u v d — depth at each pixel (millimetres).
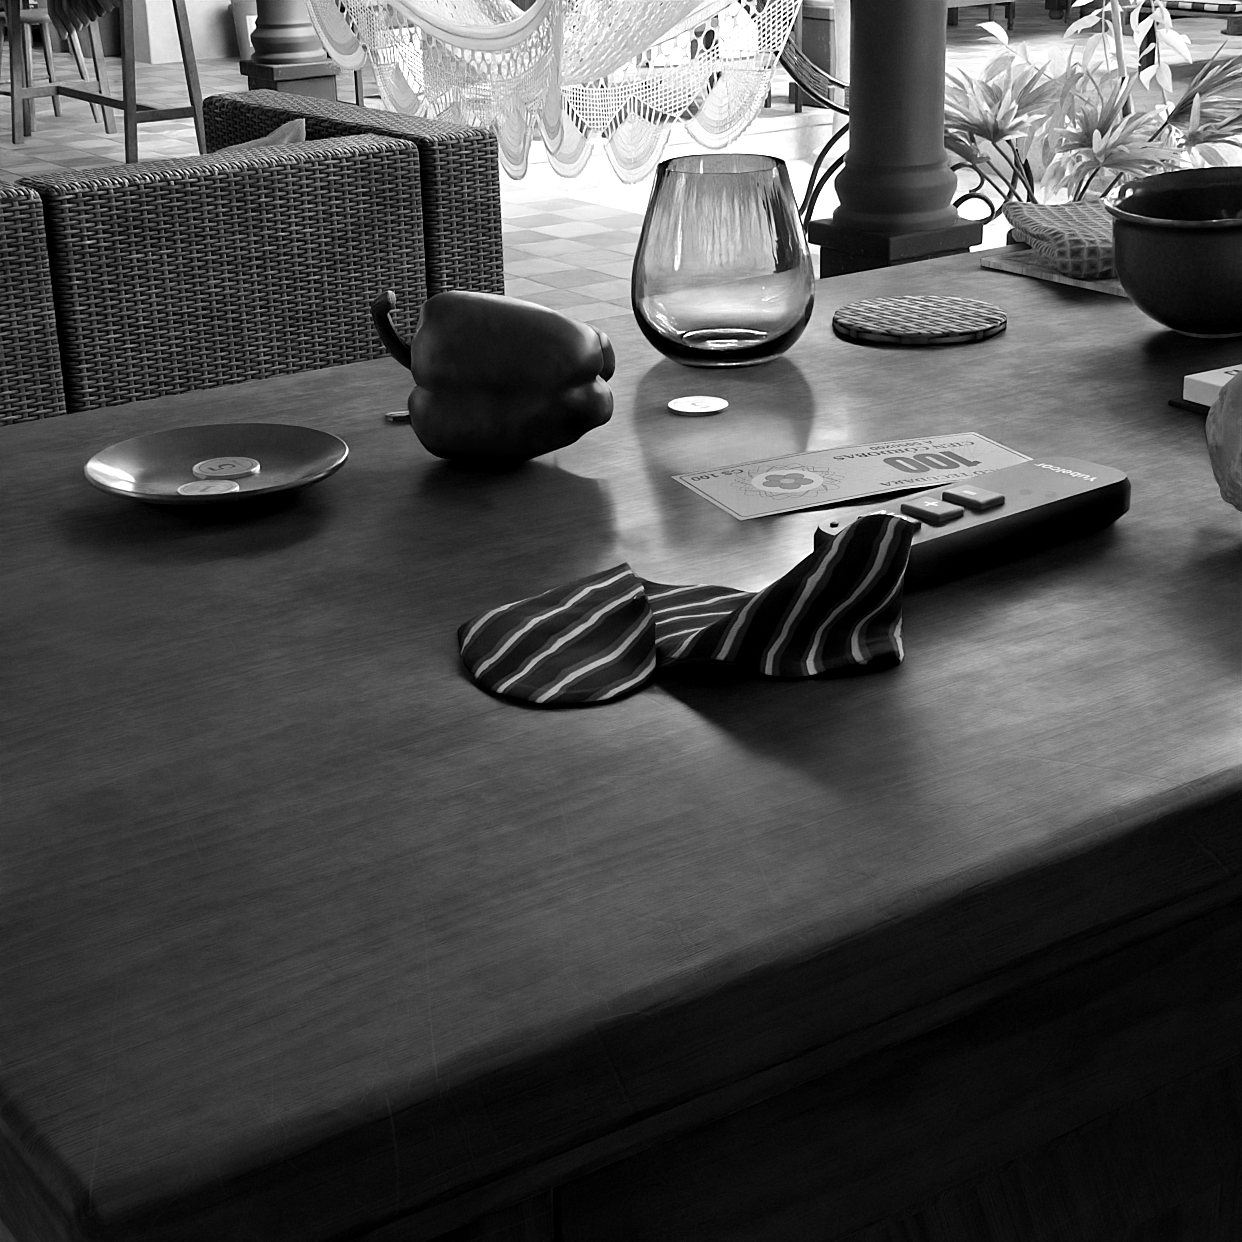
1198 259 1107
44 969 566
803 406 1051
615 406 1060
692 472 956
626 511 907
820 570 733
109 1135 495
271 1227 499
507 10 6529
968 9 12867
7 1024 541
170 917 591
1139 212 1184
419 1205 523
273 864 618
